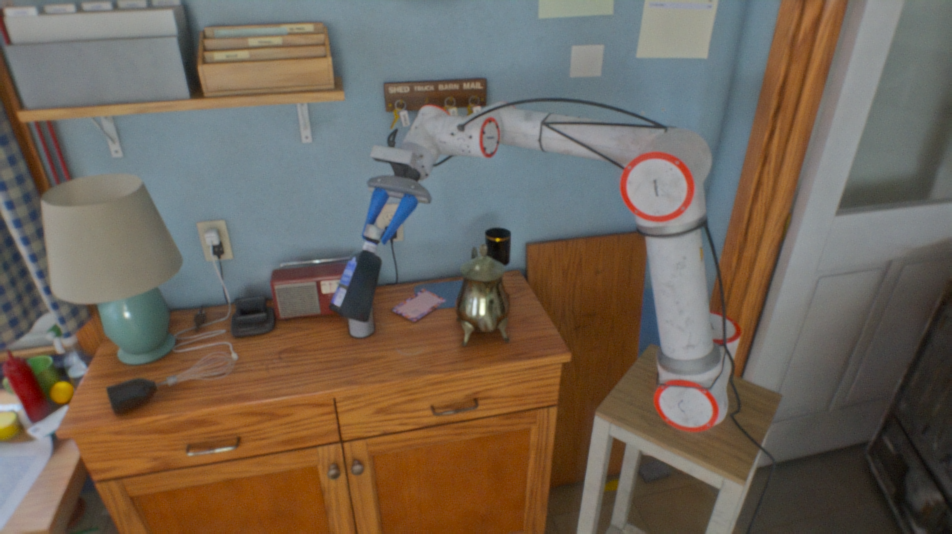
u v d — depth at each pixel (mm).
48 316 1535
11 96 1202
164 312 1335
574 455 2029
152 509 1338
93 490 1782
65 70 1084
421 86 1402
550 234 1719
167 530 1382
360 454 1394
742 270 1678
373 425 1358
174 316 1510
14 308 1343
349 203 1522
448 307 1548
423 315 1507
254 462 1328
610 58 1496
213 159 1384
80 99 1115
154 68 1120
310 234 1538
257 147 1395
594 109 1556
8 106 1207
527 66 1456
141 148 1332
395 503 1525
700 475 1143
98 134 1295
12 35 1059
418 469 1482
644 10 1454
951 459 1665
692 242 940
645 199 913
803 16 1331
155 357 1342
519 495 1632
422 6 1328
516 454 1543
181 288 1525
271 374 1306
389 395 1325
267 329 1437
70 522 1597
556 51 1454
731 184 1664
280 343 1409
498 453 1524
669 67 1548
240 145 1383
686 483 2077
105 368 1321
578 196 1678
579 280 1774
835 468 2129
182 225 1444
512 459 1549
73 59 1079
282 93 1203
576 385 1918
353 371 1317
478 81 1429
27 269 1393
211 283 1539
